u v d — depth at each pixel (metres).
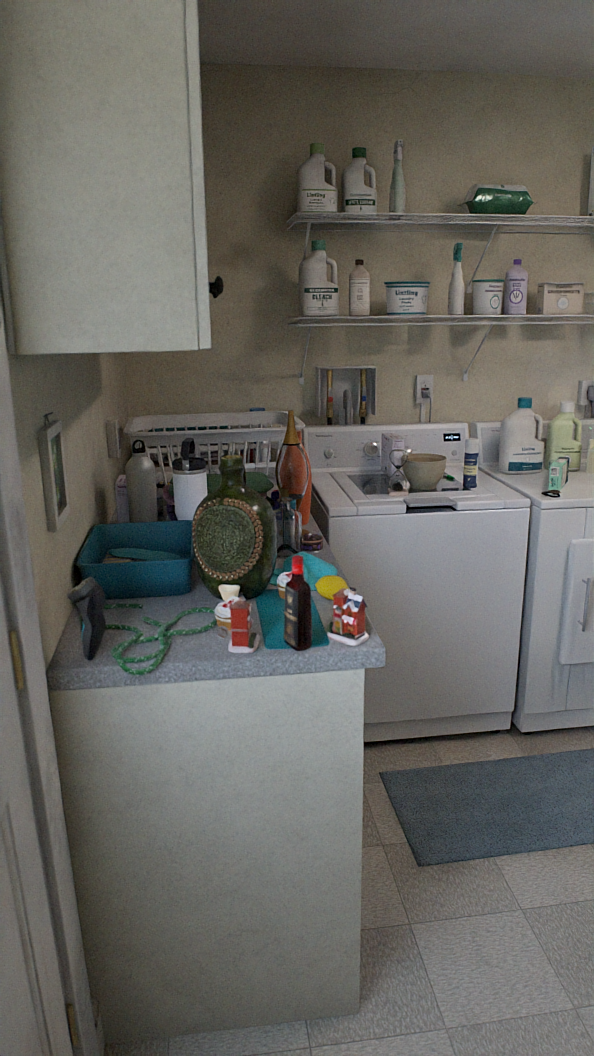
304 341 3.019
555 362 3.184
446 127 2.858
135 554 1.839
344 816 1.483
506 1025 1.604
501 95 2.850
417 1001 1.669
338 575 1.775
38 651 1.200
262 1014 1.605
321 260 2.734
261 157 2.802
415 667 2.584
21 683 1.115
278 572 1.767
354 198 2.713
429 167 2.892
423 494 2.531
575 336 3.163
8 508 1.063
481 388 3.173
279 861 1.493
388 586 2.483
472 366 3.140
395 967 1.762
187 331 1.190
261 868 1.492
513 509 2.468
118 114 1.088
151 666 1.322
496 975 1.732
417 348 3.088
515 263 2.914
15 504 1.103
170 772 1.402
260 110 2.755
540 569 2.508
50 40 1.049
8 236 1.115
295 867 1.503
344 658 1.383
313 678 1.386
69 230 1.124
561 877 2.037
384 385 3.113
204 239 1.156
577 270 3.084
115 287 1.157
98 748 1.368
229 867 1.481
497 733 2.754
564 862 2.094
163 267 1.158
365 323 3.024
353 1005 1.633
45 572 1.362
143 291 1.164
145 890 1.471
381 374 3.099
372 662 1.393
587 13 2.230
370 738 2.654
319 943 1.568
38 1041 1.116
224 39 2.447
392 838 2.209
